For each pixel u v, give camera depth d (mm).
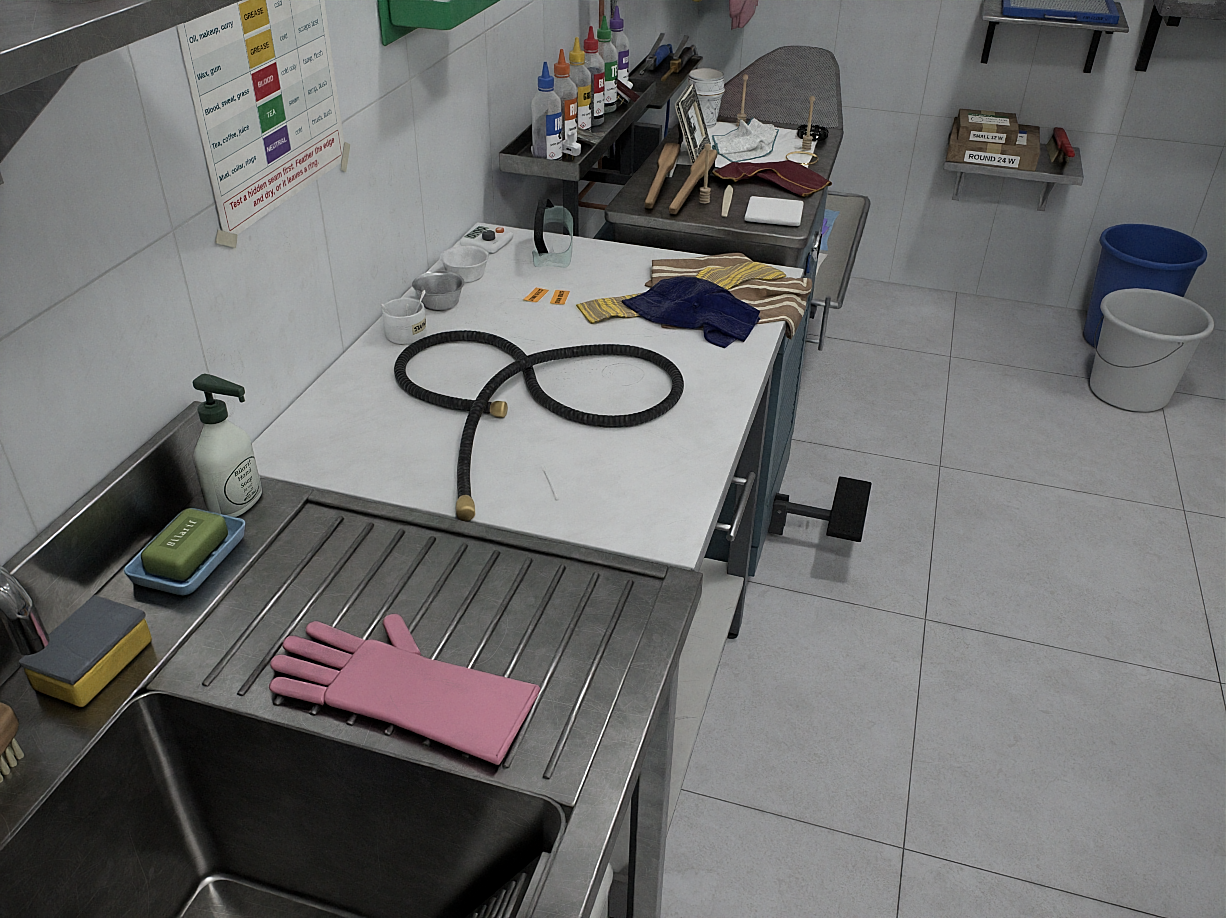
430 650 1083
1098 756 2084
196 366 1264
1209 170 3237
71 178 1023
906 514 2692
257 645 1086
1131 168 3300
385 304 1616
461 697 1013
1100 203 3387
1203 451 2933
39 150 980
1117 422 3046
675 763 1827
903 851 1908
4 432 1002
